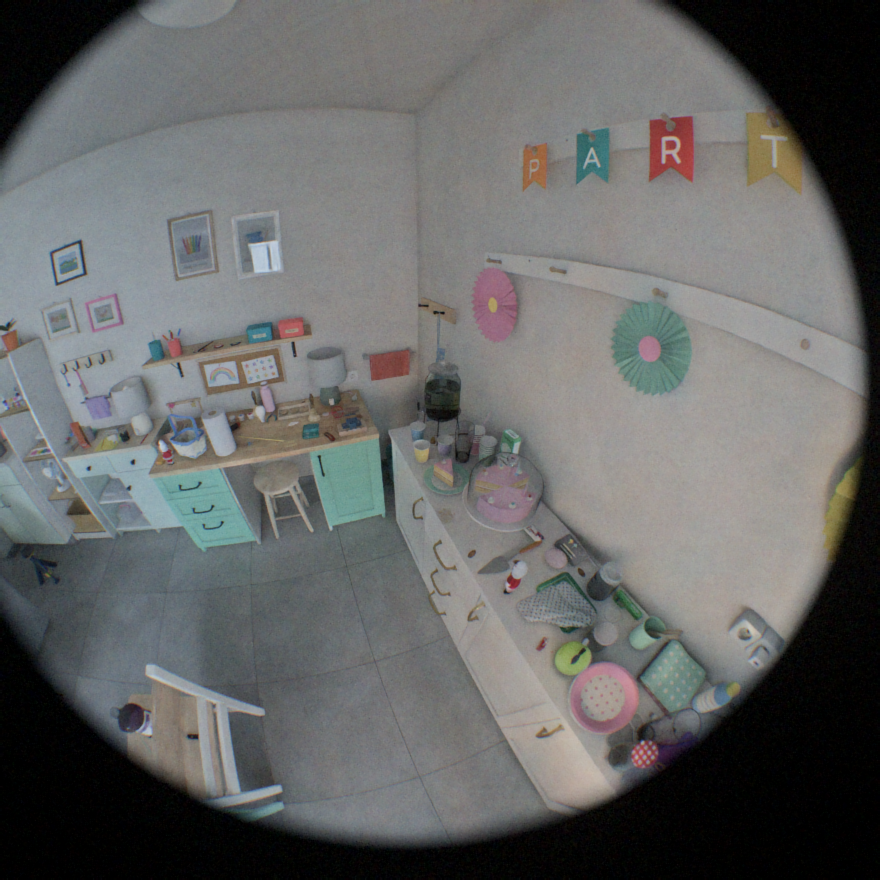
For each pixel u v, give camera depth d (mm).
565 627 577
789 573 206
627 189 507
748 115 164
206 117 998
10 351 797
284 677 932
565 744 351
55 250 910
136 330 1346
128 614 995
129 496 1450
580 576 714
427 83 1003
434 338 1776
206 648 978
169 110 800
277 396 1856
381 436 2275
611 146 483
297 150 1284
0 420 822
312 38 604
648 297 532
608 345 688
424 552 1297
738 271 326
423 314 1869
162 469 1221
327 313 1753
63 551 1176
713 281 383
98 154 824
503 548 854
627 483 667
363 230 1612
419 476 1189
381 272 1759
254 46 574
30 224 760
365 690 916
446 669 1007
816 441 204
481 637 807
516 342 1071
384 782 518
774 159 163
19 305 893
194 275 1358
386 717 799
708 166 305
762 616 231
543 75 563
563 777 315
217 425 1289
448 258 1429
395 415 2238
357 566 1567
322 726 738
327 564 1570
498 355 1196
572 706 368
